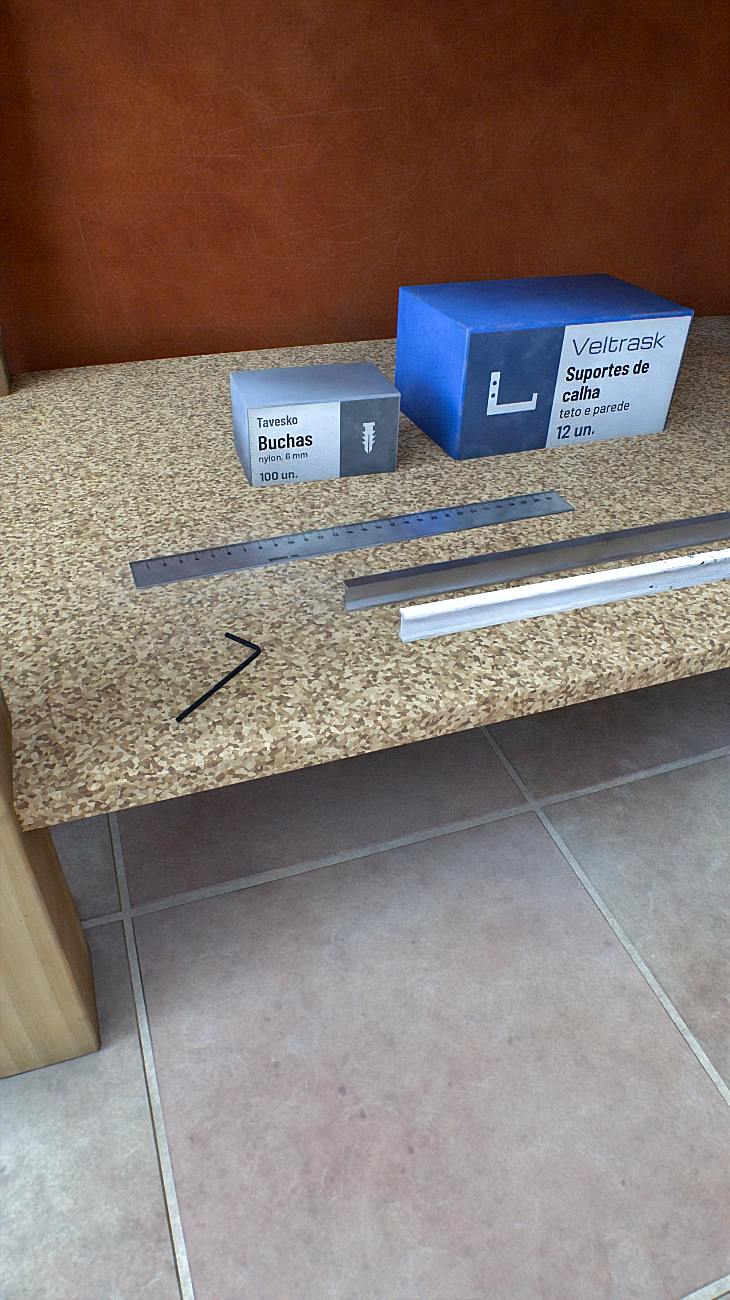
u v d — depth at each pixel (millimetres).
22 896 358
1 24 625
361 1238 385
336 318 867
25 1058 434
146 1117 428
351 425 566
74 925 454
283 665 417
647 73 816
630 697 714
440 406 619
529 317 581
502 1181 407
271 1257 378
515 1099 441
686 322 618
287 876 557
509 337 570
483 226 859
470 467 608
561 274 922
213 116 716
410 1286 370
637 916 536
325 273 834
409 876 558
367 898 543
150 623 443
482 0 728
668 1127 429
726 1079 450
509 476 598
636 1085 447
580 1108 437
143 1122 426
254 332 847
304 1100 438
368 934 522
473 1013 480
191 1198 397
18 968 387
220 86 704
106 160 709
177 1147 416
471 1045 465
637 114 839
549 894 549
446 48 743
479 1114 434
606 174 868
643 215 910
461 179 822
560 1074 452
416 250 851
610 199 886
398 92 754
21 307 757
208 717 384
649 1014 481
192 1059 454
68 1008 420
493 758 650
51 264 744
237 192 761
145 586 469
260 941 516
